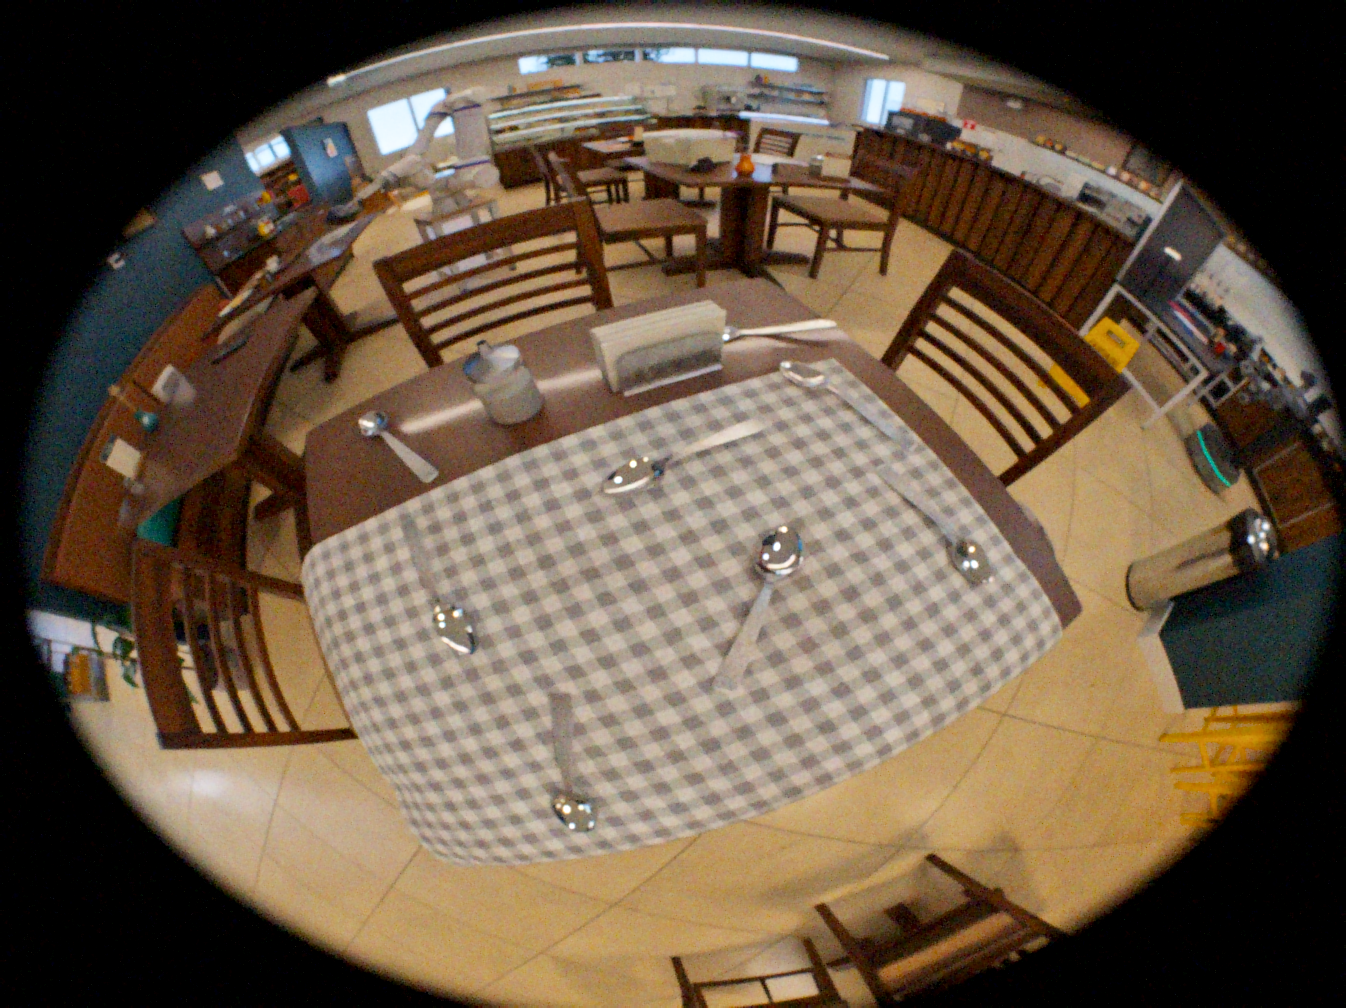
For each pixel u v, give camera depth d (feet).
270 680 1.657
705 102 9.956
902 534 1.518
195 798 1.915
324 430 1.790
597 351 1.649
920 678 1.263
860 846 2.665
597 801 1.113
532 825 1.041
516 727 1.232
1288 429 1.891
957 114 5.677
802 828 2.844
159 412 2.165
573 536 1.518
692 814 1.076
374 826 2.582
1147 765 2.380
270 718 1.417
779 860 2.653
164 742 0.579
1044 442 2.028
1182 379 5.937
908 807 2.854
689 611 1.416
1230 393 4.254
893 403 1.786
